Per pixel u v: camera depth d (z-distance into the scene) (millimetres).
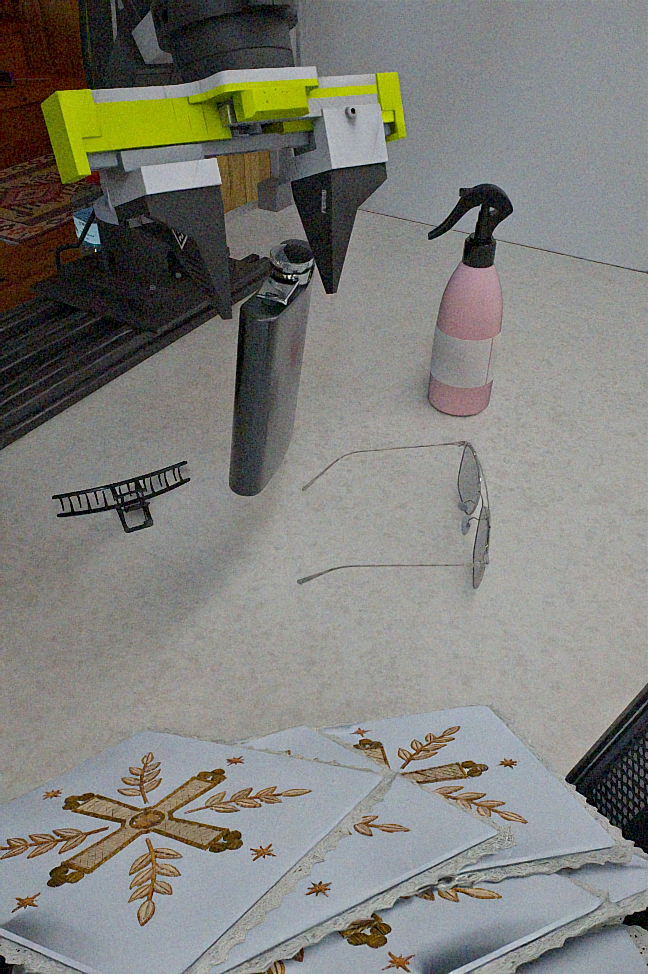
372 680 490
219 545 585
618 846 311
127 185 339
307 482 645
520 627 525
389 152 1076
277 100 344
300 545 586
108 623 525
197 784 375
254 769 387
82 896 292
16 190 3398
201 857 311
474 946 260
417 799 352
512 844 313
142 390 754
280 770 384
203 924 269
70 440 688
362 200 400
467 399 708
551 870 299
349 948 267
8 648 507
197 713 470
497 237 1061
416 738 427
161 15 342
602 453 681
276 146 377
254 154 2176
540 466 666
